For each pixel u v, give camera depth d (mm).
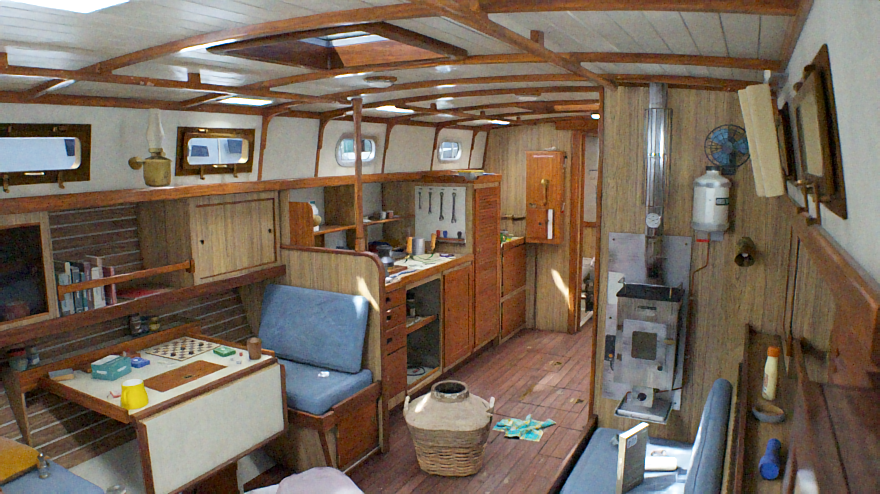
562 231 5290
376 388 3145
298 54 1903
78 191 2253
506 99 3444
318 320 3191
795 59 1121
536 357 4786
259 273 3221
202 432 2277
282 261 3419
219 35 1460
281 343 3287
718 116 2236
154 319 2950
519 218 5518
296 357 3232
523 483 2916
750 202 2221
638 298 2260
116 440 2636
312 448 2902
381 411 3215
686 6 950
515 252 5244
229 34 1443
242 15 1302
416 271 3845
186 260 2854
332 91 2743
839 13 581
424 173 4639
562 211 5194
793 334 1759
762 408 1558
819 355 1729
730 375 2334
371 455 3165
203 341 2879
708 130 2261
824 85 731
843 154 691
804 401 433
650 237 2276
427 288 4139
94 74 1702
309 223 3312
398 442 3367
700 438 1824
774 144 1340
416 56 1877
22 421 2296
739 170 2226
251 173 3068
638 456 2052
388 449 3248
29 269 2331
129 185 2452
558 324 5467
